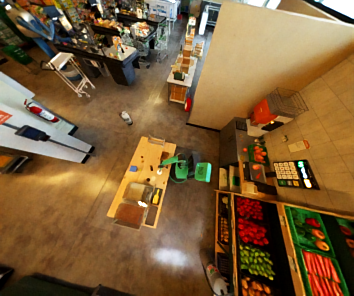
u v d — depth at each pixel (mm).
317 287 777
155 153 1612
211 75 1573
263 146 1847
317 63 1185
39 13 2570
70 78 3305
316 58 1150
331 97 1130
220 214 1816
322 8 1490
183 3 7582
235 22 1047
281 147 1540
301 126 1348
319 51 1097
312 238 907
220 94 1836
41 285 1343
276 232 1328
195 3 7087
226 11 997
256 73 1414
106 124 2743
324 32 979
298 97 1471
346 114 997
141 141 1687
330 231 917
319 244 888
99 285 1463
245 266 1155
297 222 976
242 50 1230
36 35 2424
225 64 1400
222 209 1939
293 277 897
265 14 962
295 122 1431
